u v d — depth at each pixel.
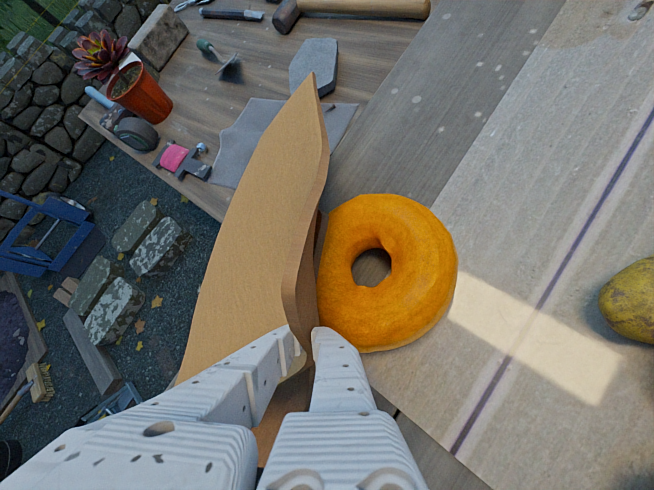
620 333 0.136
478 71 0.233
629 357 0.142
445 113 0.231
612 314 0.134
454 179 0.206
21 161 1.989
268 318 0.144
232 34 0.716
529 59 0.217
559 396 0.147
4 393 1.639
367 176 0.237
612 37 0.200
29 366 1.652
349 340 0.164
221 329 0.165
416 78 0.253
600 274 0.158
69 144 2.127
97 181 2.119
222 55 0.699
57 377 1.563
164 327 1.410
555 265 0.166
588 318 0.153
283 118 0.216
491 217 0.188
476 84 0.229
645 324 0.126
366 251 0.215
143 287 1.559
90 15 1.956
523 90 0.210
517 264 0.174
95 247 1.837
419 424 0.164
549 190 0.181
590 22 0.210
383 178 0.231
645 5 0.199
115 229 1.830
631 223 0.160
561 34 0.215
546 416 0.146
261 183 0.187
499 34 0.238
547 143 0.191
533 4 0.236
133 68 0.653
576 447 0.138
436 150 0.222
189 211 1.635
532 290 0.166
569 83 0.200
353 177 0.242
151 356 1.377
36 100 1.915
